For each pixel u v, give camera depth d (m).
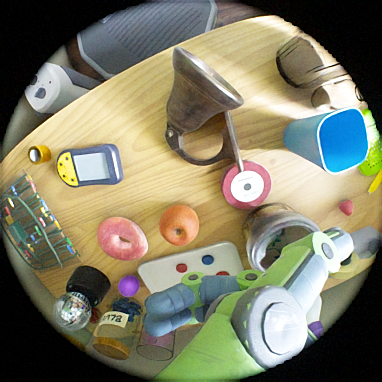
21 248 0.320
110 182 0.259
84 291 0.313
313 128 0.158
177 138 0.232
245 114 0.240
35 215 0.288
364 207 0.281
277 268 0.053
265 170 0.243
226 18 0.760
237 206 0.263
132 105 0.241
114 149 0.247
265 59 0.214
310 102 0.229
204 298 0.085
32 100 0.404
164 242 0.318
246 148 0.256
